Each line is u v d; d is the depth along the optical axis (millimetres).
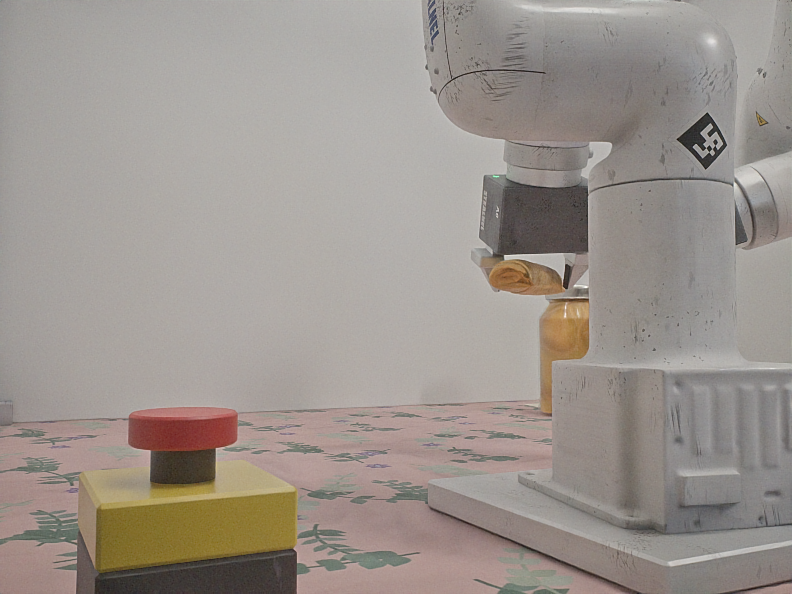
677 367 376
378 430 873
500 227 710
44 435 824
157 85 1030
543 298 1296
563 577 348
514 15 415
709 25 426
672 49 415
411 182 1194
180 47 1046
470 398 1224
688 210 411
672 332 408
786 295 1222
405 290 1181
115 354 992
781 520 371
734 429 366
